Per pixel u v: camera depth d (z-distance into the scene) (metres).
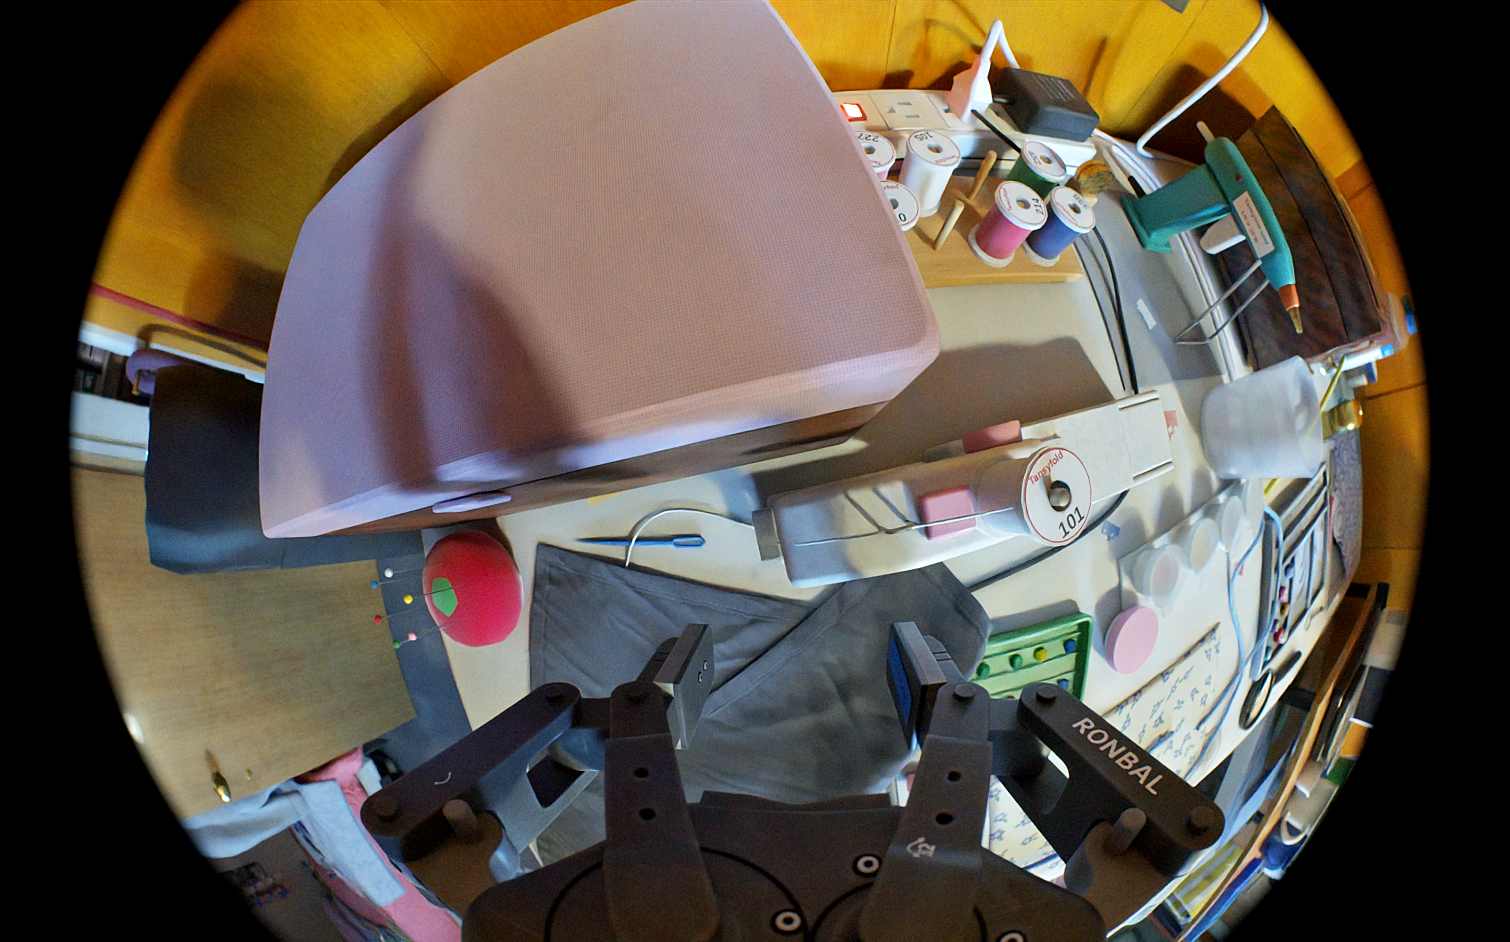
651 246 0.069
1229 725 0.120
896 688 0.098
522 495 0.126
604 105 0.076
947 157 0.140
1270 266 0.070
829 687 0.171
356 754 0.683
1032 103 0.133
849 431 0.139
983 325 0.183
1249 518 0.132
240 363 0.211
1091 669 0.157
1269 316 0.113
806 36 0.151
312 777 0.484
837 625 0.175
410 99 0.115
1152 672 0.149
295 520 0.079
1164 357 0.165
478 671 0.196
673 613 0.185
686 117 0.072
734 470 0.190
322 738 0.539
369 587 0.974
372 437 0.074
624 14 0.083
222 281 0.114
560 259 0.071
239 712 0.284
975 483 0.107
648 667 0.098
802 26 0.144
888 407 0.185
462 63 0.111
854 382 0.067
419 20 0.070
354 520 0.095
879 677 0.166
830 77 0.184
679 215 0.069
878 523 0.114
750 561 0.186
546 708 0.069
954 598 0.167
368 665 0.854
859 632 0.173
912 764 0.165
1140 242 0.172
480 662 0.197
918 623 0.168
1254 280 0.119
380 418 0.074
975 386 0.181
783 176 0.068
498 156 0.079
